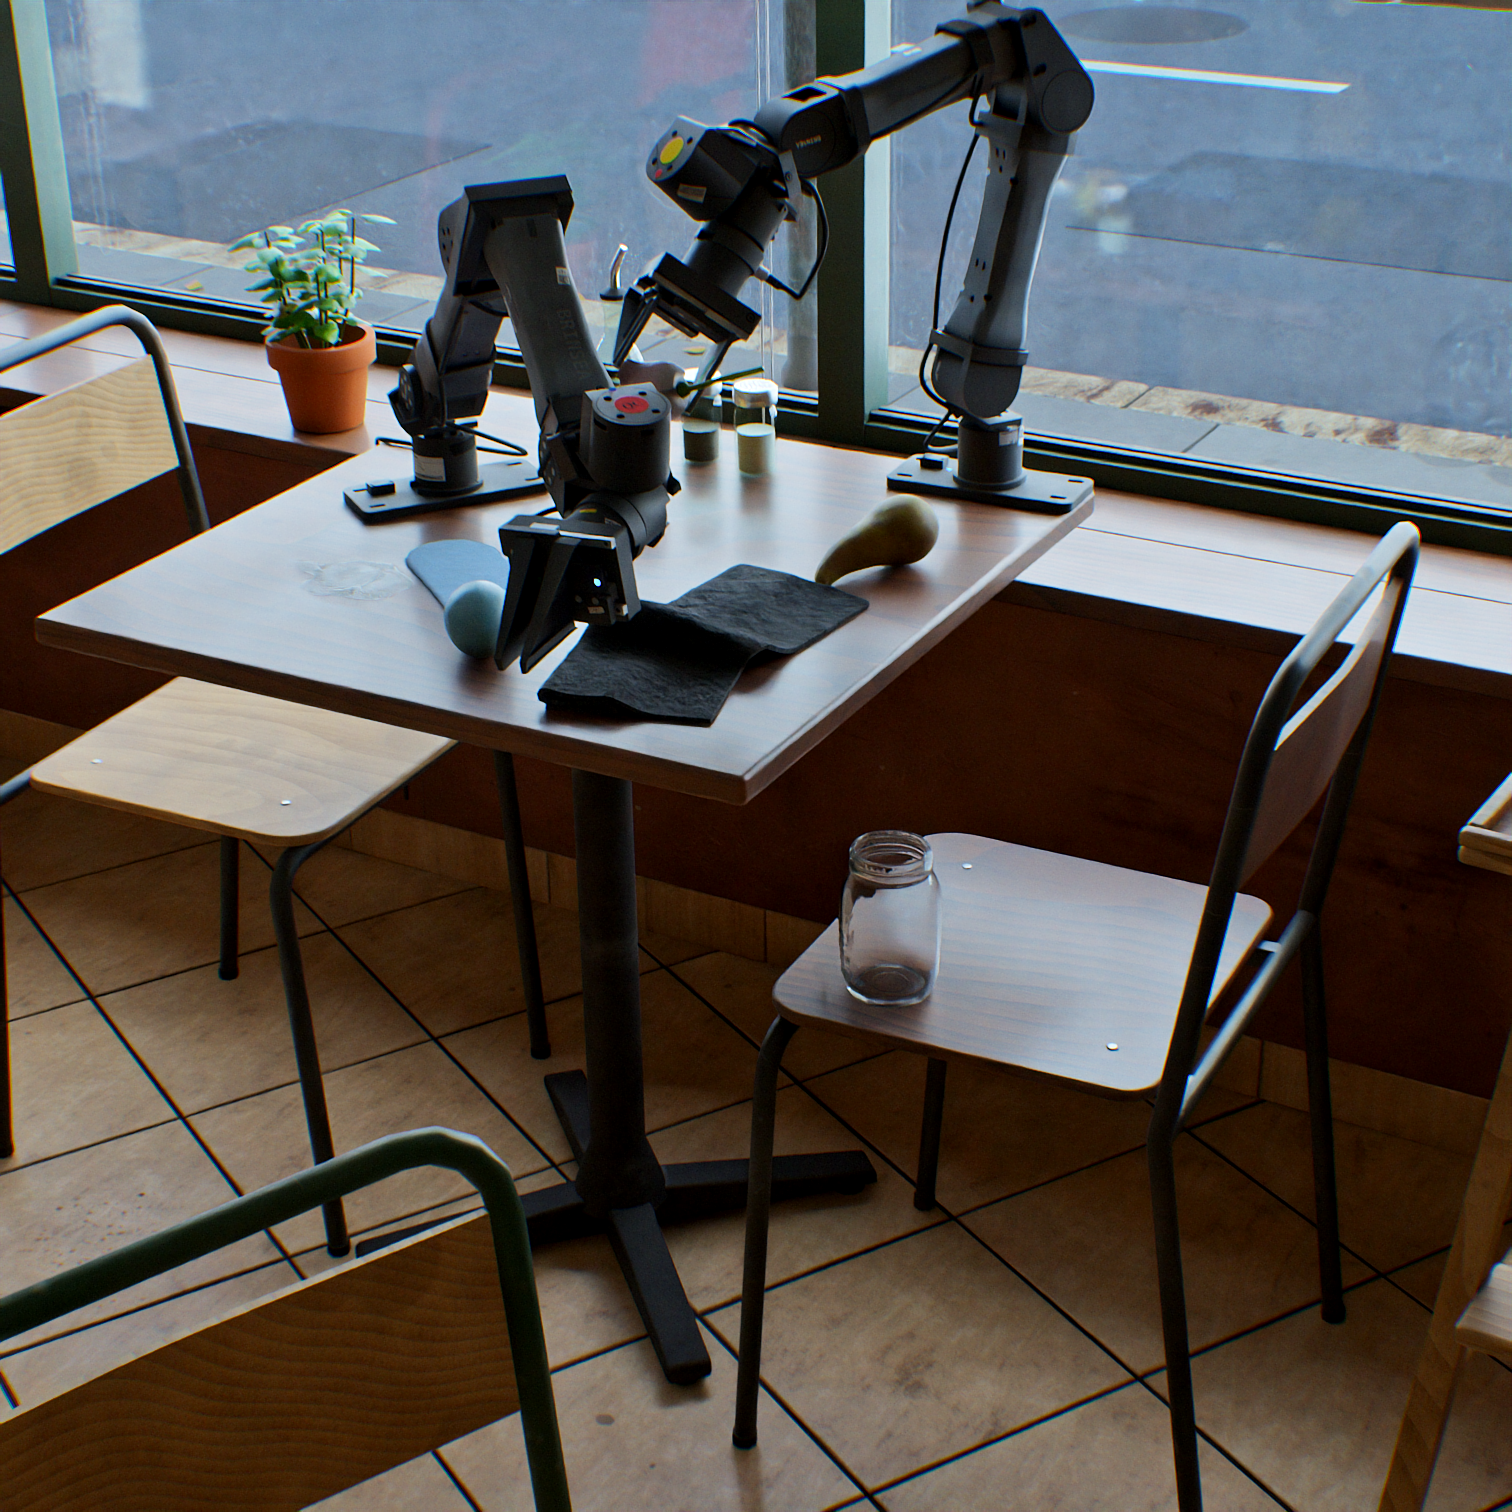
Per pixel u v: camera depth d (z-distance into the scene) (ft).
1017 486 8.417
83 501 9.313
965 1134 9.616
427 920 11.080
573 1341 8.601
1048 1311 8.700
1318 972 8.159
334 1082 9.988
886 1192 9.304
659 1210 9.070
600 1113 8.855
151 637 7.536
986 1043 7.350
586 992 8.689
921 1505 7.894
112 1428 4.519
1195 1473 7.401
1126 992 7.581
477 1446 8.158
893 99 7.708
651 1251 8.761
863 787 10.143
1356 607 6.860
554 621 6.643
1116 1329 8.612
